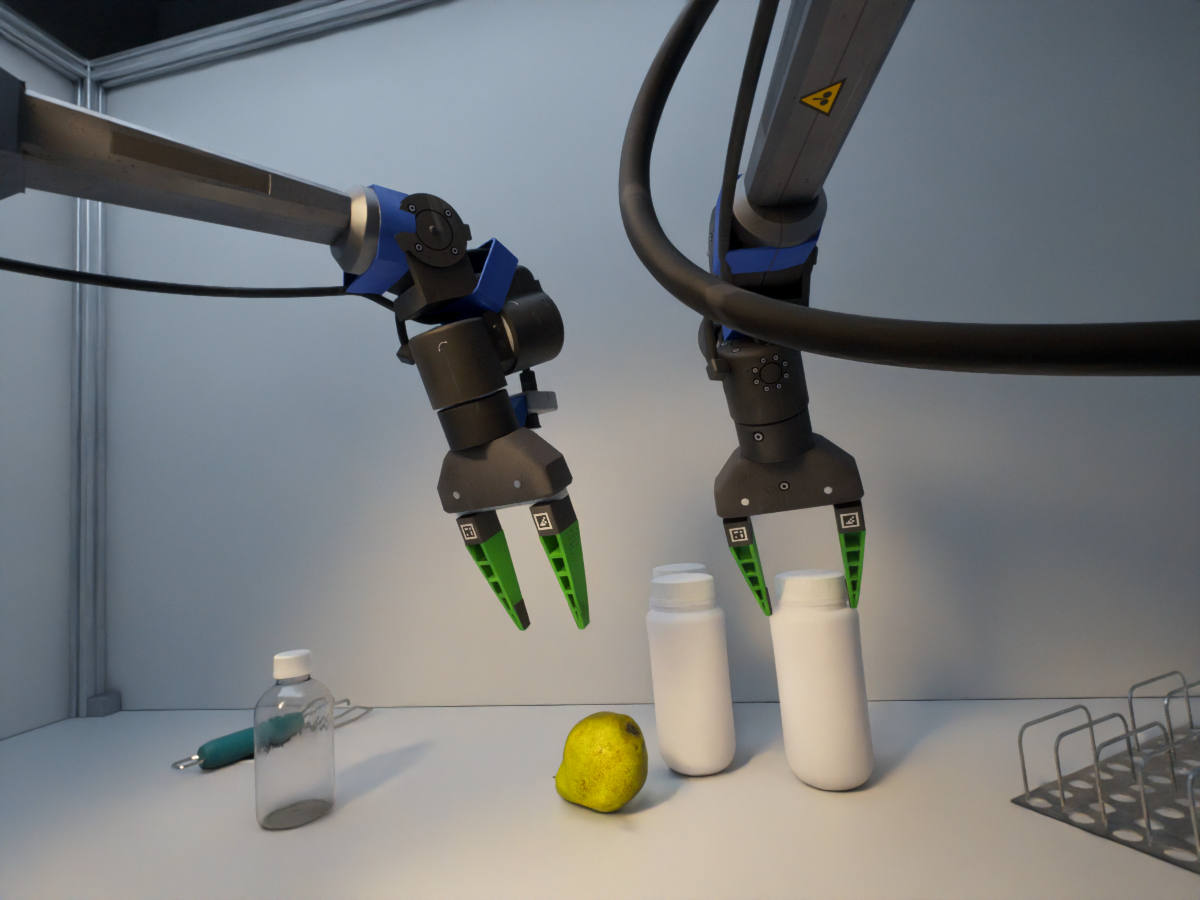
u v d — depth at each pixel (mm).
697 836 450
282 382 909
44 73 962
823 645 498
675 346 789
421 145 892
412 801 543
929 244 735
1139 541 665
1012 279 712
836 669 496
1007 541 691
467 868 432
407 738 704
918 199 741
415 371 864
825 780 492
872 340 89
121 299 985
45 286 932
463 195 871
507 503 446
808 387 750
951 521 705
